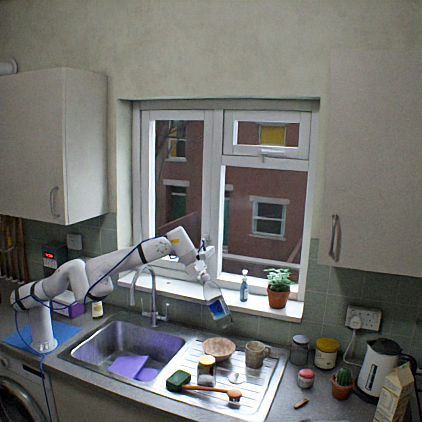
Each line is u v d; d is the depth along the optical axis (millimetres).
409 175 1067
